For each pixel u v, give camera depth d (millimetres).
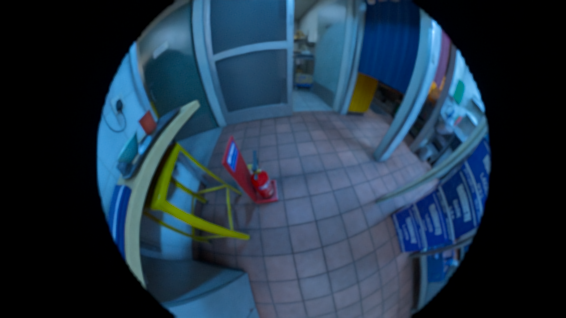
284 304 285
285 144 1180
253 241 594
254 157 593
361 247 539
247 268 458
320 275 442
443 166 198
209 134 1334
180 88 742
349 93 1372
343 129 1392
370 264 432
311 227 672
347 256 513
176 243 286
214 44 564
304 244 596
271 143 1189
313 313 217
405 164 1016
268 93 1248
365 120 1623
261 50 802
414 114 533
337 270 454
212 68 780
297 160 1045
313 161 1040
